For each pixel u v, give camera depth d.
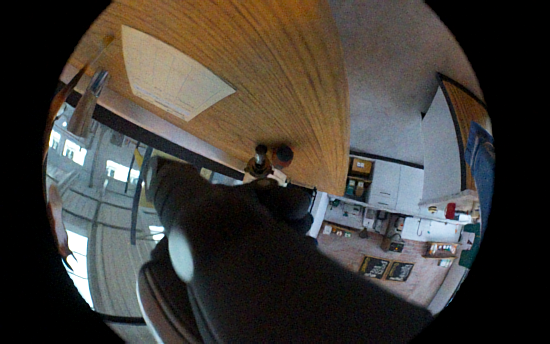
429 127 0.599
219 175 4.820
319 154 0.161
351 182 2.198
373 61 0.648
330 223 2.541
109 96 0.107
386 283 1.422
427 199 0.563
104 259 0.910
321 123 0.097
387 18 0.253
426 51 0.232
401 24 0.217
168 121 0.223
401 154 1.576
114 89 0.105
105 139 3.025
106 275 0.639
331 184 0.331
